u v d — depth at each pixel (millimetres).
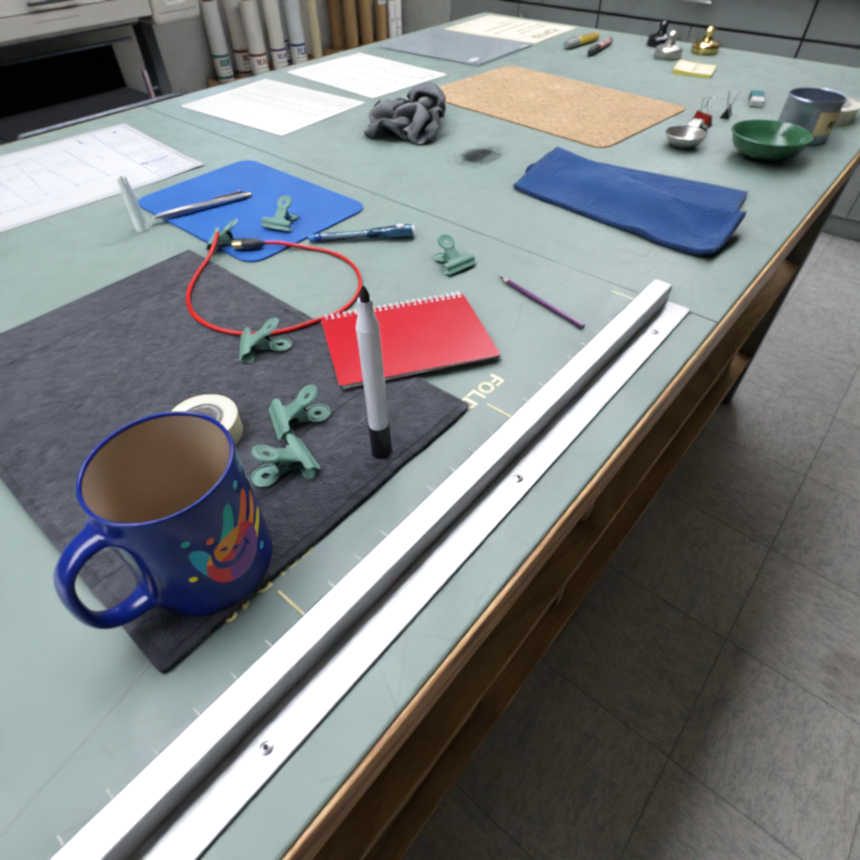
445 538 381
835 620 1265
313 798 280
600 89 1086
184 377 500
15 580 366
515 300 586
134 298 589
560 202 734
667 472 1316
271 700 301
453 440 448
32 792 283
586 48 1319
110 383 495
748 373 1860
